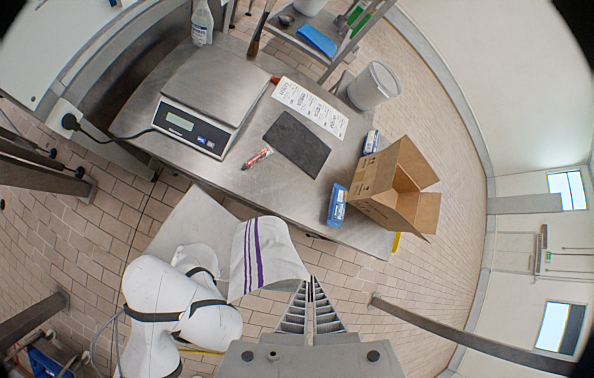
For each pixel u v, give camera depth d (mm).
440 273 2454
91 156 797
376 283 1718
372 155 621
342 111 676
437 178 587
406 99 2270
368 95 914
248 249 262
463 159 3417
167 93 351
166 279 241
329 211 581
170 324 217
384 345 63
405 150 546
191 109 396
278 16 888
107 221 848
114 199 878
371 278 1687
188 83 373
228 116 414
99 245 806
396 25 2594
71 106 188
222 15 589
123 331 794
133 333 192
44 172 364
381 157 561
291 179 568
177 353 241
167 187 1040
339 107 672
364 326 1643
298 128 582
